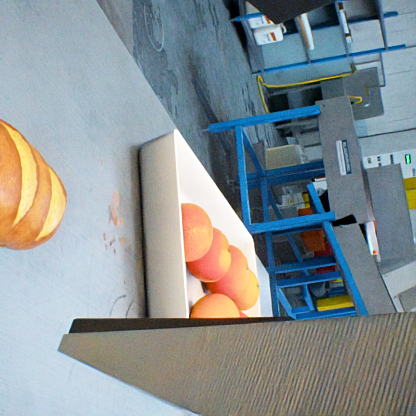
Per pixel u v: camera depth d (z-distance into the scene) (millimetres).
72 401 526
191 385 57
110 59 731
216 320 63
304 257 8300
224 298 824
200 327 60
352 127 5087
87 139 639
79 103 634
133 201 732
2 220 389
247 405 51
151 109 842
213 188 901
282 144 9957
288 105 9774
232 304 825
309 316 6558
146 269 725
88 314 581
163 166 749
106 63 717
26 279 492
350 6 8019
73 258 572
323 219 4848
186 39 5414
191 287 872
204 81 5782
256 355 53
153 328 70
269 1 100
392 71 9176
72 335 79
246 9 7537
